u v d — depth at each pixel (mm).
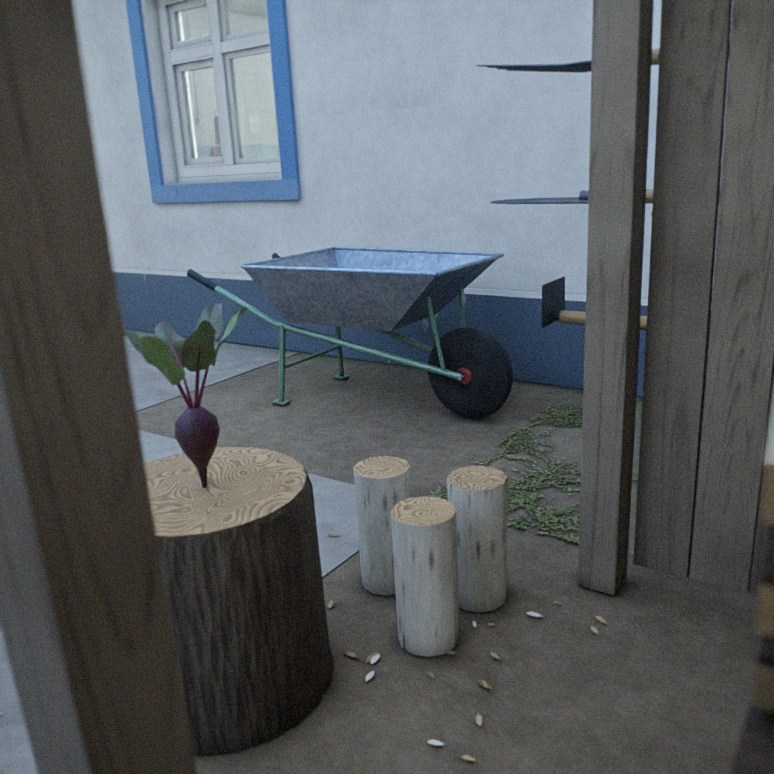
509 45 2898
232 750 1265
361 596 1714
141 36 4022
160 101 4144
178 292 4454
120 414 502
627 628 1544
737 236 1389
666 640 1498
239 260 4087
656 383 1556
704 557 1598
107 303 483
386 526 1654
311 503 1339
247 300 4129
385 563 1681
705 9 1315
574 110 2822
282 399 3115
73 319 464
